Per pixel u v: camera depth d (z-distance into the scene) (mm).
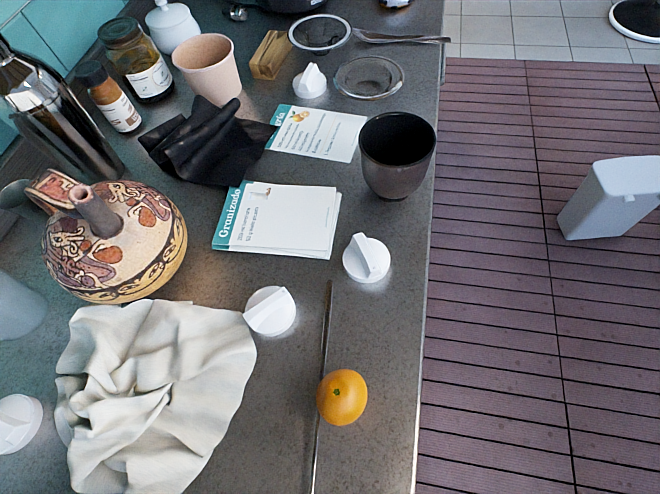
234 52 677
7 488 348
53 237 358
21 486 348
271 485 334
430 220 464
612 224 1332
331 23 701
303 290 428
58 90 413
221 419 355
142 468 321
